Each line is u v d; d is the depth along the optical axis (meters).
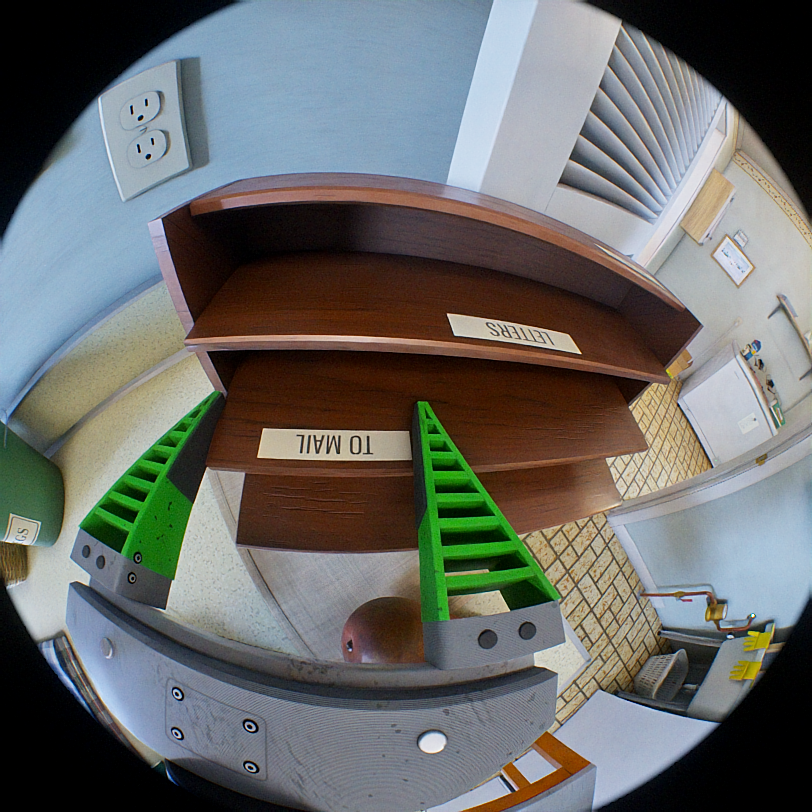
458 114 0.179
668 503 0.771
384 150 0.197
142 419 0.195
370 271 0.106
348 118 0.148
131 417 0.193
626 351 0.114
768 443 0.341
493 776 0.371
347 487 0.130
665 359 0.118
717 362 1.309
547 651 0.153
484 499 0.073
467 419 0.118
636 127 0.120
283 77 0.082
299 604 0.155
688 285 1.483
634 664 0.694
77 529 0.115
